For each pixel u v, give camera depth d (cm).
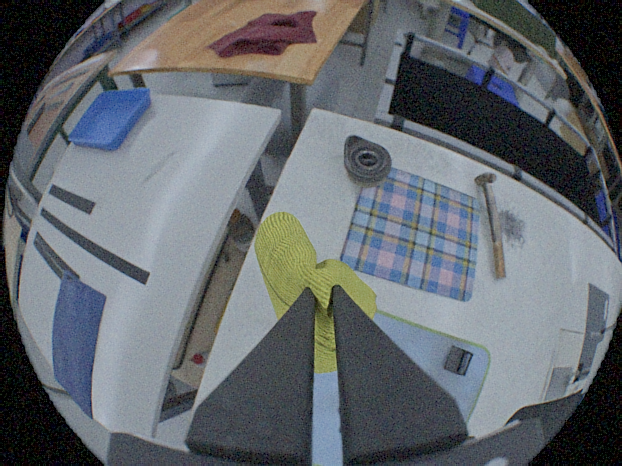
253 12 61.8
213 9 65.2
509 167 44.7
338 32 56.1
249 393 6.0
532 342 30.3
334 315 10.6
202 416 5.1
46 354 24.8
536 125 68.0
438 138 45.9
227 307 32.0
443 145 46.7
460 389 28.2
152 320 30.6
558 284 33.8
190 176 38.7
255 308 32.1
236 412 5.3
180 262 33.8
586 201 62.5
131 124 41.5
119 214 36.0
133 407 25.5
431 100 82.1
